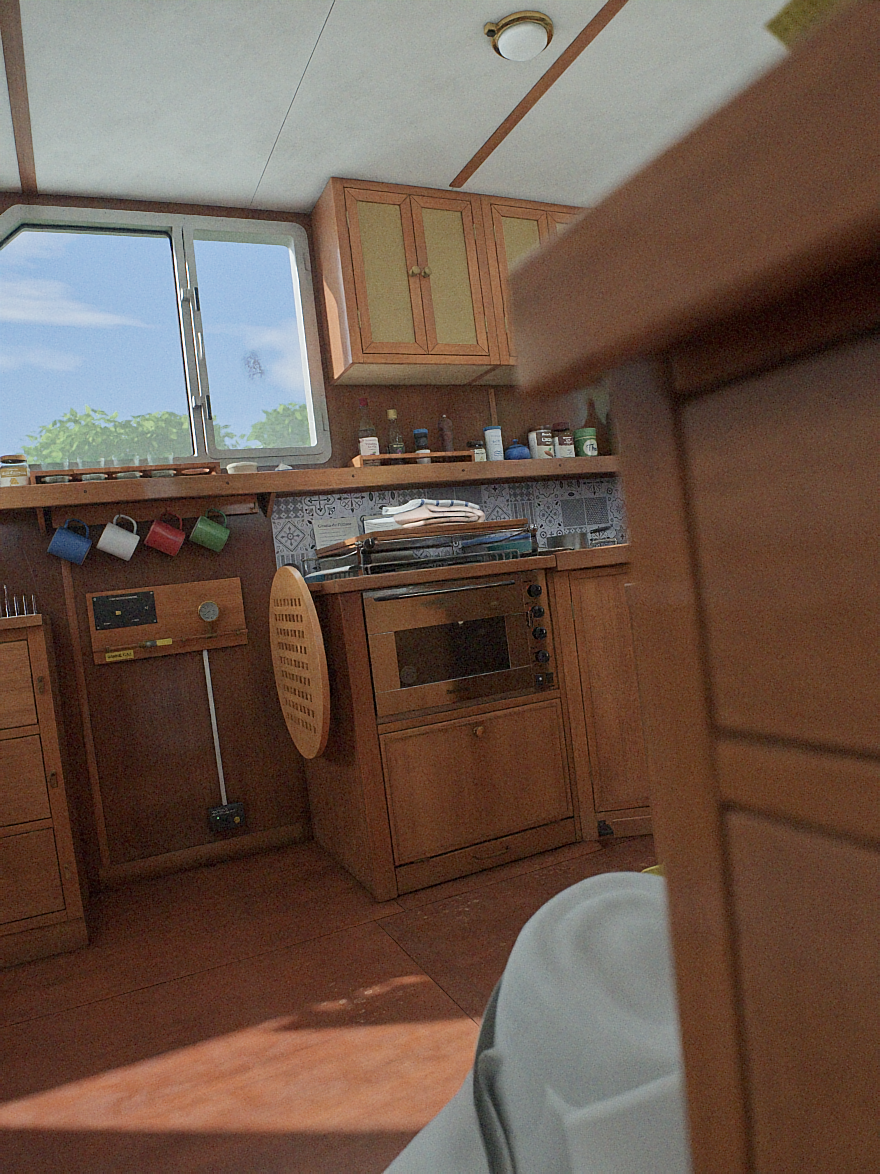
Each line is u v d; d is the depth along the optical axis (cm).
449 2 160.4
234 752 232.5
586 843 209.9
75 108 179.0
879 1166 18.6
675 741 24.2
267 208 241.3
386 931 170.0
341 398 250.9
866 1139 18.9
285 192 232.8
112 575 219.5
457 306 244.0
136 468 210.1
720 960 23.3
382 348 231.8
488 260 248.7
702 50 185.1
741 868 22.2
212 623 230.0
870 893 18.3
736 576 21.2
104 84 172.0
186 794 226.0
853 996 19.0
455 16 165.0
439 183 238.9
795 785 20.1
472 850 197.5
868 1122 18.8
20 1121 114.0
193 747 227.4
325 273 240.5
